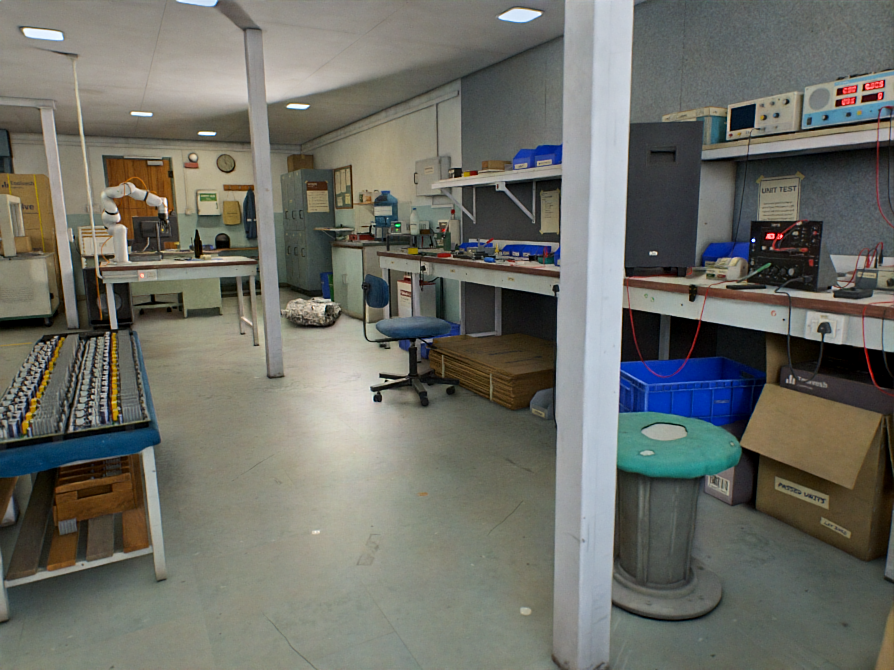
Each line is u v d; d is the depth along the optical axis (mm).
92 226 4684
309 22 3817
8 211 6287
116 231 4928
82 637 1648
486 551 2042
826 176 2728
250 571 1946
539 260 3515
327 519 2276
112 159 8756
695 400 2534
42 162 8375
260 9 3569
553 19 3829
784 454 2065
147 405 2032
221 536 2165
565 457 1412
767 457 2242
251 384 4171
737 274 2494
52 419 1731
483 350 4125
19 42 4147
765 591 1804
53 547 1833
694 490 1729
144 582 1895
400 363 4713
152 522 1859
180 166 9184
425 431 3201
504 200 4977
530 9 3618
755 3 2940
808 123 2403
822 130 2357
